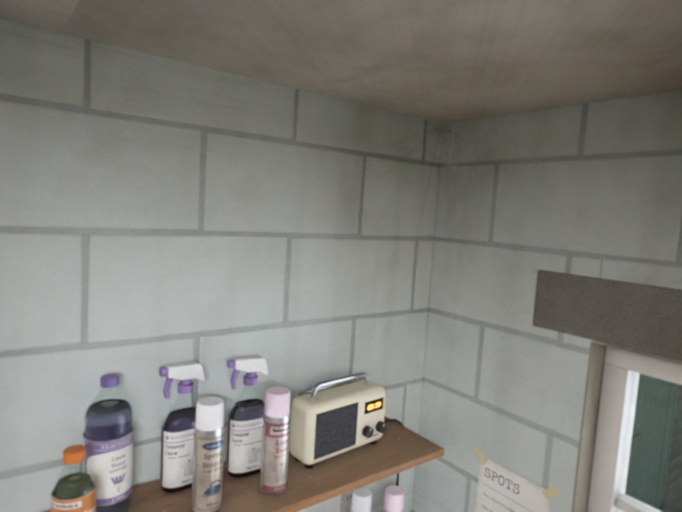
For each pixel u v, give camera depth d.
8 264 0.845
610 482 1.145
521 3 0.630
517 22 0.690
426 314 1.511
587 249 1.121
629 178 1.047
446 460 1.465
